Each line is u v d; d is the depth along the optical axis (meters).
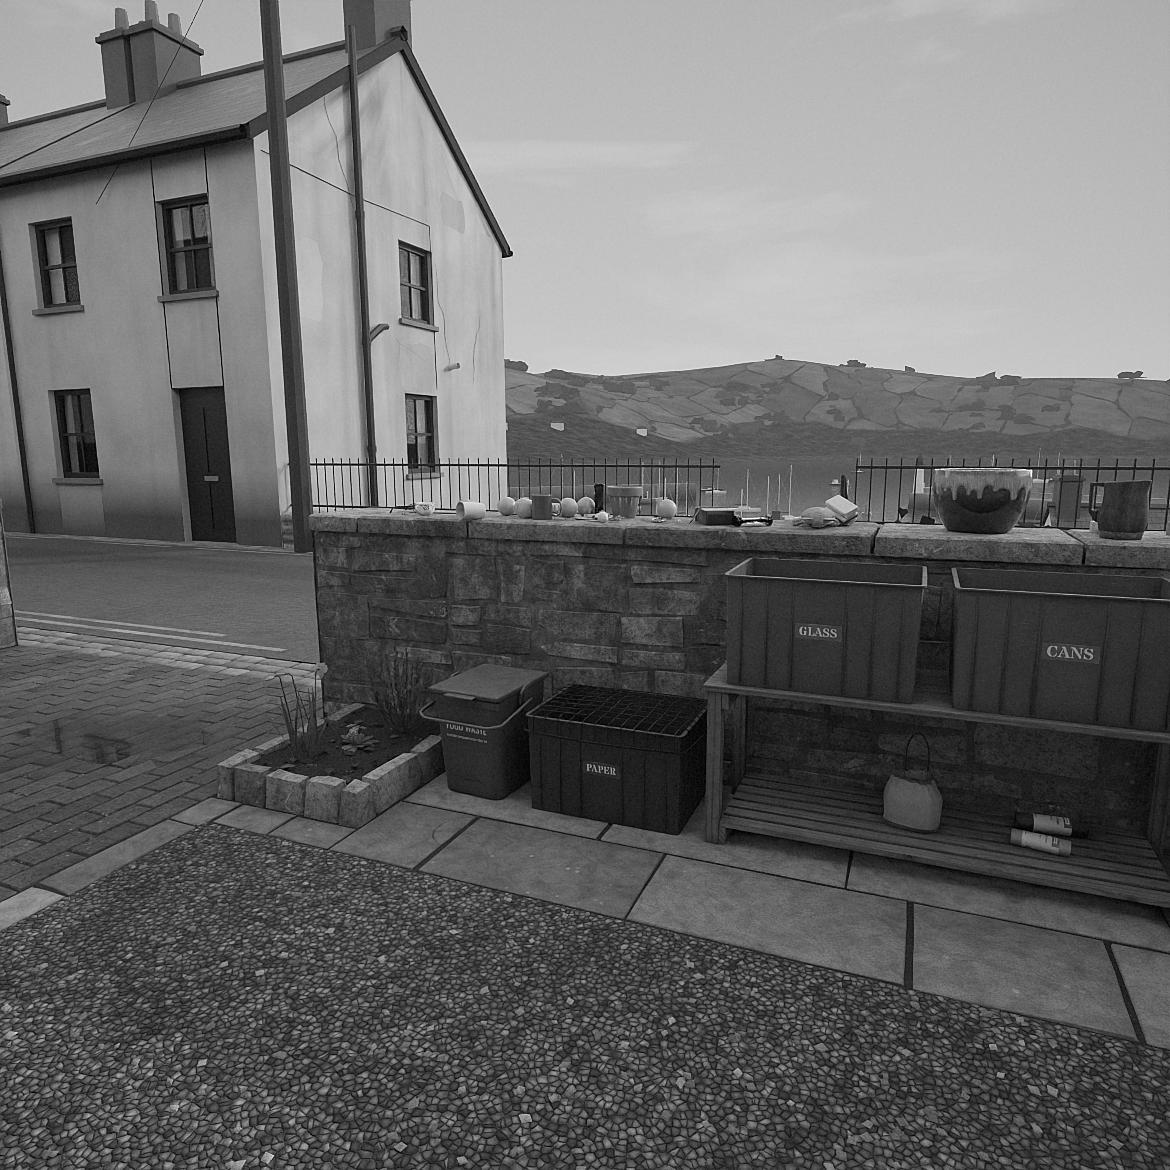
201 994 1.831
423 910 2.159
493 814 2.713
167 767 3.131
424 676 3.417
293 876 2.334
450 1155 1.411
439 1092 1.549
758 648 2.366
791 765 2.852
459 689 2.795
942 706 2.208
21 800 2.840
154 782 2.986
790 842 2.513
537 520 3.138
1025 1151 1.413
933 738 2.644
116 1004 1.799
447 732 2.845
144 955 1.973
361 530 3.402
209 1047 1.669
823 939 2.015
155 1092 1.553
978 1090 1.548
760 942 2.004
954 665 2.172
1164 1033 1.689
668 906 2.166
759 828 2.439
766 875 2.319
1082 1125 1.467
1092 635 2.021
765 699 2.845
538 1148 1.424
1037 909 2.143
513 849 2.475
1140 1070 1.595
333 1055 1.645
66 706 3.878
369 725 3.340
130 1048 1.667
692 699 2.832
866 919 2.099
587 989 1.841
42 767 3.137
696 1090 1.551
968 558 2.500
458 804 2.790
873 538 2.748
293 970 1.914
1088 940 2.005
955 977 1.870
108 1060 1.635
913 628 2.186
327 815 2.681
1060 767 2.508
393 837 2.555
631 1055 1.637
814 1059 1.624
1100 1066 1.606
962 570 2.460
